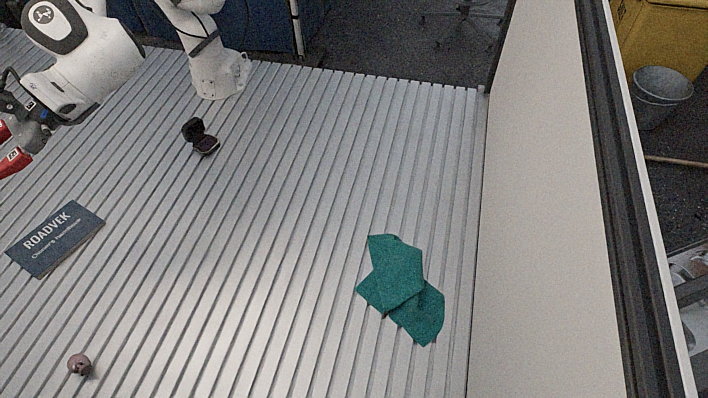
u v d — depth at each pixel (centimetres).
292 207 109.5
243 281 97.3
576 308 36.5
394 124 127.6
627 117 33.2
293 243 103.0
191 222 107.6
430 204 109.4
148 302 95.7
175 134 126.4
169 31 271.2
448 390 83.6
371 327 90.2
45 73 66.8
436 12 282.9
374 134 125.1
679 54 219.4
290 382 83.8
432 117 129.2
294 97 135.8
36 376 85.3
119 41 70.0
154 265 100.0
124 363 86.5
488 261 83.7
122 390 83.4
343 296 94.5
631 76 219.8
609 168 30.1
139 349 89.2
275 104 133.9
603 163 31.9
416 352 86.9
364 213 108.1
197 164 119.5
